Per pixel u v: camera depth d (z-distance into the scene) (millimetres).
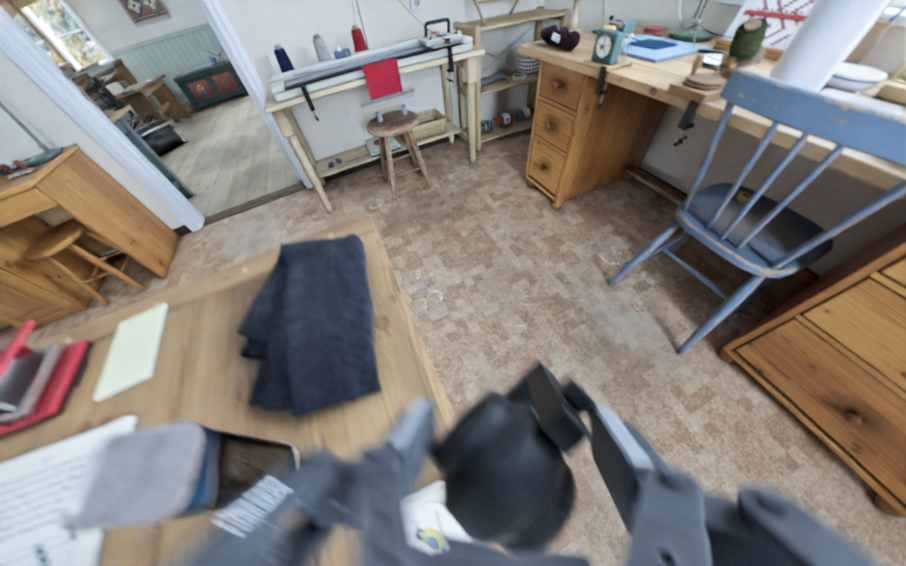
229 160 2596
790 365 718
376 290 360
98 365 334
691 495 57
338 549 199
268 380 280
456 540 54
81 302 1489
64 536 213
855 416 594
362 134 1923
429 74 1810
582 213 1507
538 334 1096
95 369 330
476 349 1090
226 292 391
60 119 1209
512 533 83
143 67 3688
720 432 798
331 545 201
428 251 1460
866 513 620
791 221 749
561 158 1322
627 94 1135
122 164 1440
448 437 122
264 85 1490
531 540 85
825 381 650
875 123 377
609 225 1425
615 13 1366
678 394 886
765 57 823
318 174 1757
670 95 710
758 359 798
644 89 768
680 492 58
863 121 388
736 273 1147
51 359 319
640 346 1009
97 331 373
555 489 89
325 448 85
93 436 270
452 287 1295
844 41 515
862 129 392
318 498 74
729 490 707
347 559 195
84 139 1301
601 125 1208
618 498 77
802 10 735
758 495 53
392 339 312
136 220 1524
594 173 1443
